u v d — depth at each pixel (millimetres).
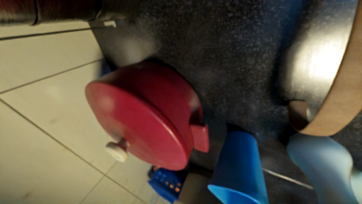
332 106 72
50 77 182
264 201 117
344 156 110
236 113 175
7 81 146
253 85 139
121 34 187
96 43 231
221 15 113
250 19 105
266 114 154
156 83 137
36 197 196
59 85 194
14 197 172
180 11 128
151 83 134
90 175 281
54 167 211
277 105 140
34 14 79
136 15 155
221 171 146
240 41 119
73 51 201
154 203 645
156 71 154
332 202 94
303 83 115
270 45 109
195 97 174
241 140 171
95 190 303
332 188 100
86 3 96
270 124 160
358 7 55
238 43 121
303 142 131
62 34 183
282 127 154
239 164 140
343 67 63
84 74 224
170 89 141
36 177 191
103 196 332
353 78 62
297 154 132
